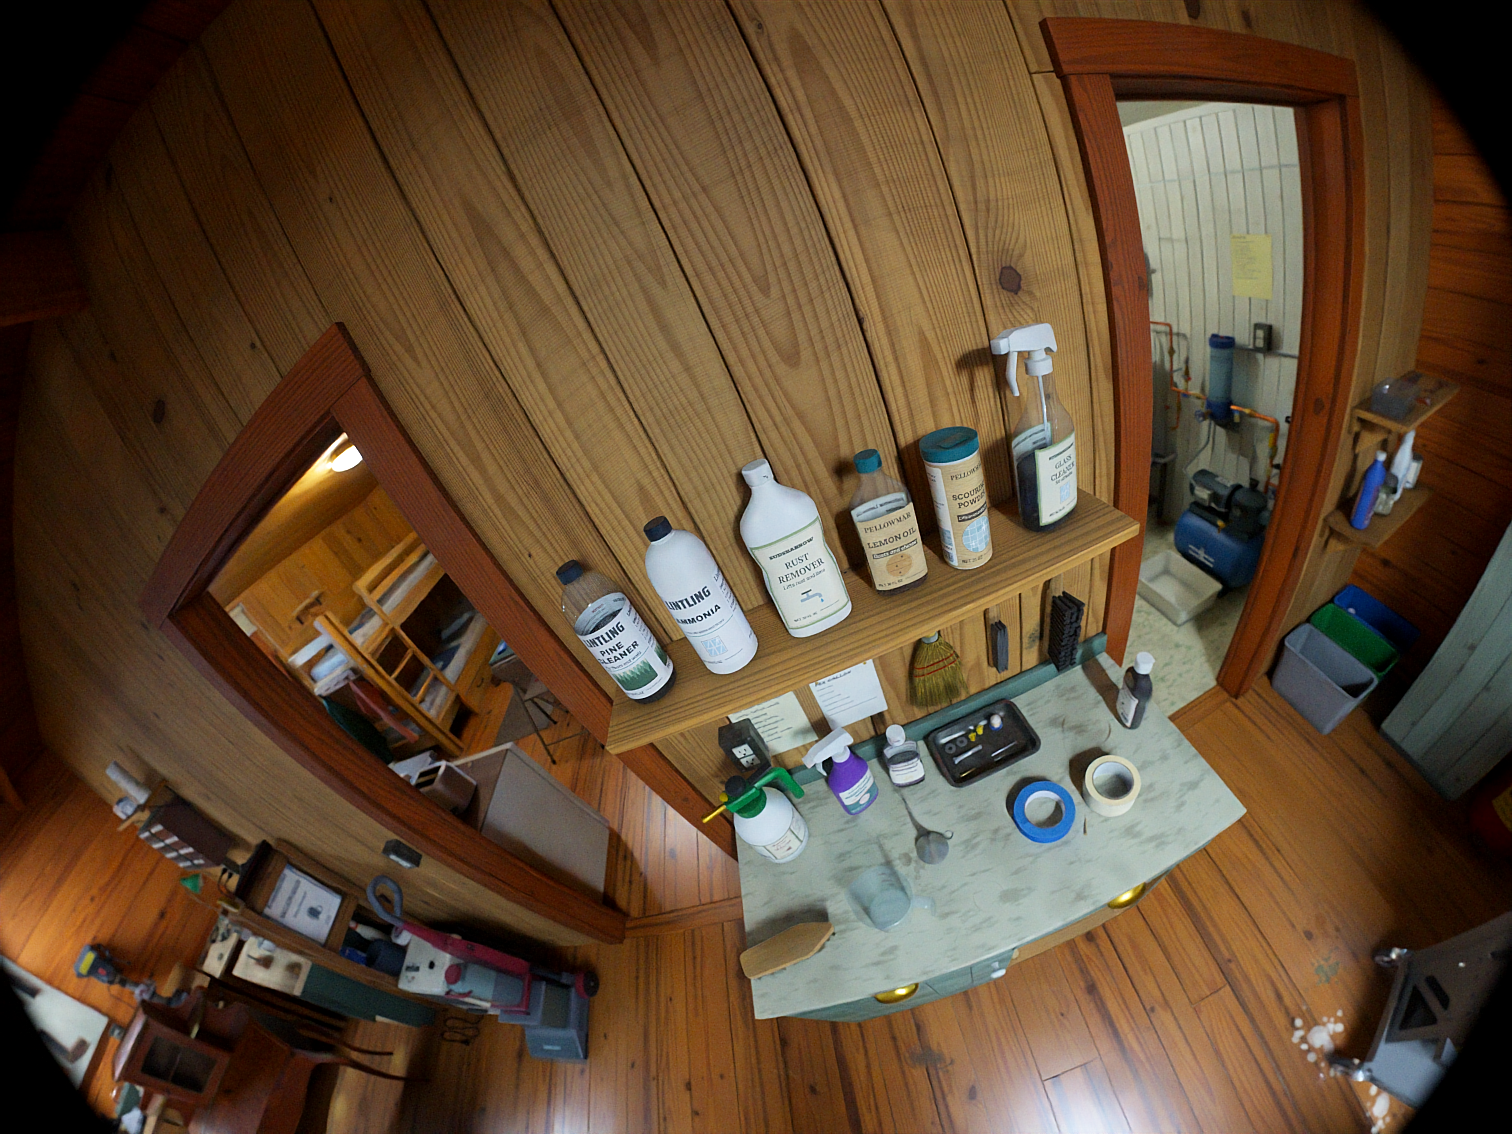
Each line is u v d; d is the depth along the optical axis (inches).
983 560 22.74
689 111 14.22
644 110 13.95
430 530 22.63
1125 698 28.59
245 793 36.60
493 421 20.76
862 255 18.60
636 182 15.77
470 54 10.85
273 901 37.98
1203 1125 16.90
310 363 16.36
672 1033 49.25
